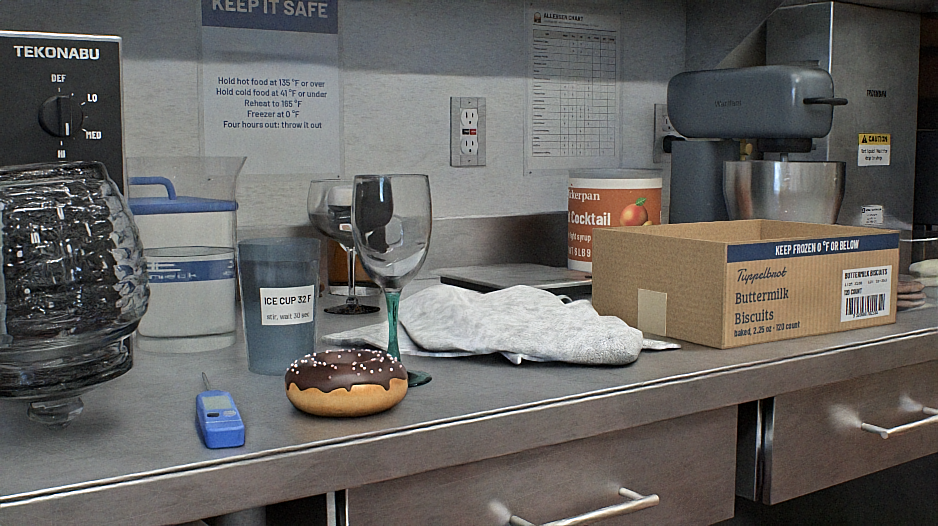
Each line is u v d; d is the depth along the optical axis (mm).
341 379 805
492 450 848
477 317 1052
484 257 1732
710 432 1026
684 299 1136
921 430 1253
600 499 947
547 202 1833
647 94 1950
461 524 857
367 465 780
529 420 868
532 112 1793
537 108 1798
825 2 1907
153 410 841
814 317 1165
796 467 1113
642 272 1193
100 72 886
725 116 1726
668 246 1153
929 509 1741
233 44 1471
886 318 1237
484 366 1011
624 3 1895
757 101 1668
